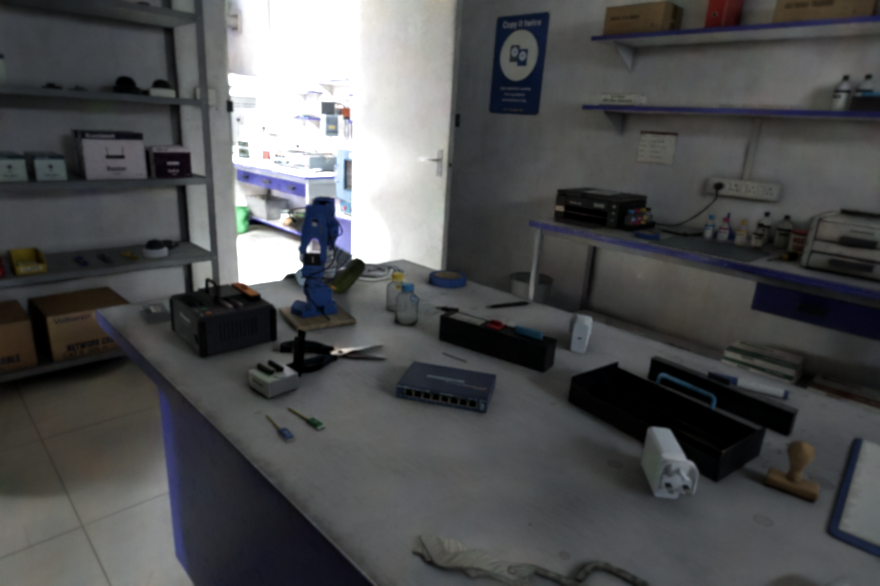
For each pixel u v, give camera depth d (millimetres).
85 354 2479
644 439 856
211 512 1194
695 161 2854
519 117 3596
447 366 1086
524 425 888
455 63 2922
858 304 1966
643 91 2987
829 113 2191
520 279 3600
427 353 1142
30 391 2384
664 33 2591
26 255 2387
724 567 618
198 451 1188
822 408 1008
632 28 2734
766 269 2113
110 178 2397
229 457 803
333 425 854
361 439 821
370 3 3343
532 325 1342
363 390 970
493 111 3739
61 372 2567
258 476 736
